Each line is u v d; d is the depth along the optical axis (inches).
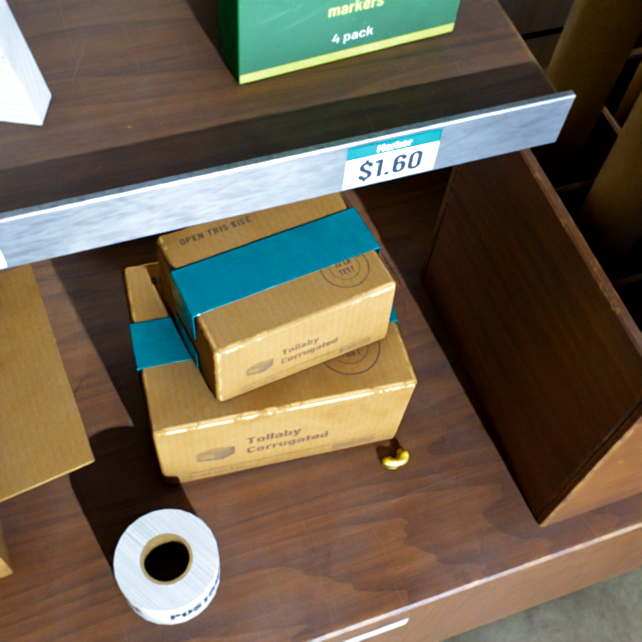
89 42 21.34
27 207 18.15
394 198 41.35
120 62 21.08
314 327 28.13
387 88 21.34
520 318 30.58
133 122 20.15
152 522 30.51
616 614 49.14
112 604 30.99
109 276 37.91
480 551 33.01
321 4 19.93
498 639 47.94
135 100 20.50
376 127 20.66
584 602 49.34
